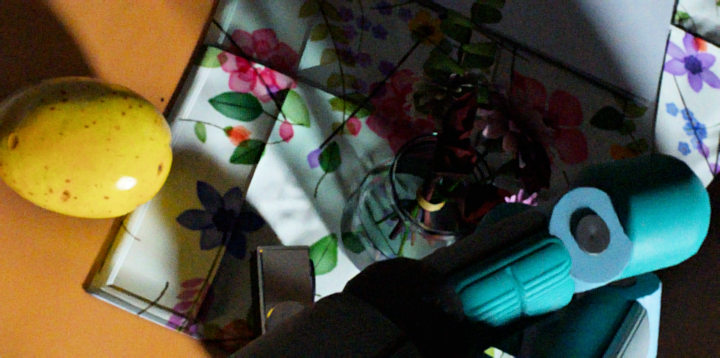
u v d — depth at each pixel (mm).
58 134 581
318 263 658
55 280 613
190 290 630
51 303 607
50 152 579
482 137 721
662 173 195
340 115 699
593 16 776
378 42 727
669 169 196
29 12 669
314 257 658
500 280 179
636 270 195
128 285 621
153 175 601
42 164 580
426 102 583
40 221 623
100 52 672
